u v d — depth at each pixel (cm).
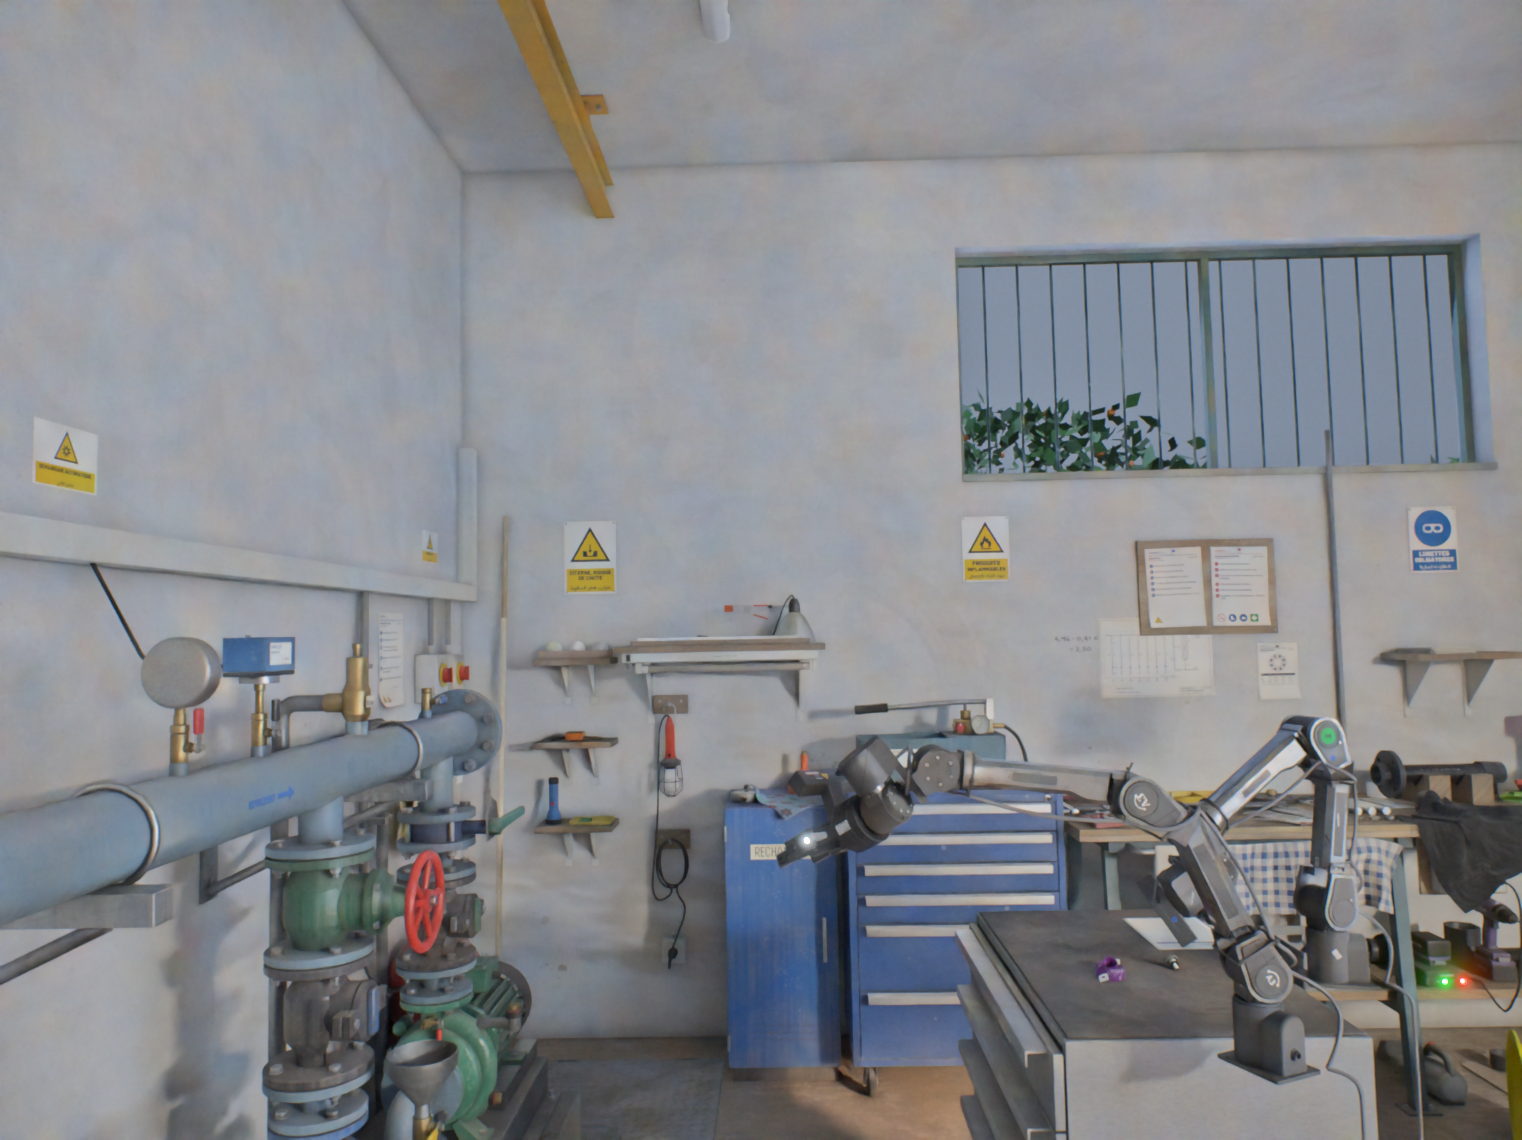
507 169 405.3
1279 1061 136.2
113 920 123.4
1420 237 401.1
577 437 399.9
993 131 382.3
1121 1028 154.7
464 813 245.5
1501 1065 338.7
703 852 388.6
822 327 400.8
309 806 174.6
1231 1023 155.8
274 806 160.0
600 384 401.1
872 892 327.6
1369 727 386.6
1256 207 400.4
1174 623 389.0
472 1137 242.0
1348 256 411.8
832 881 343.6
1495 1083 331.0
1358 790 385.2
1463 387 405.2
